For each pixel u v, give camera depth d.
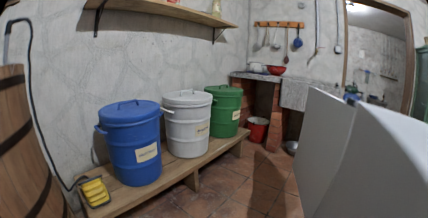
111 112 0.696
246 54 2.129
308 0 1.451
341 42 1.377
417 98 0.783
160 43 1.094
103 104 0.862
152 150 0.788
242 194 1.147
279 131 1.696
